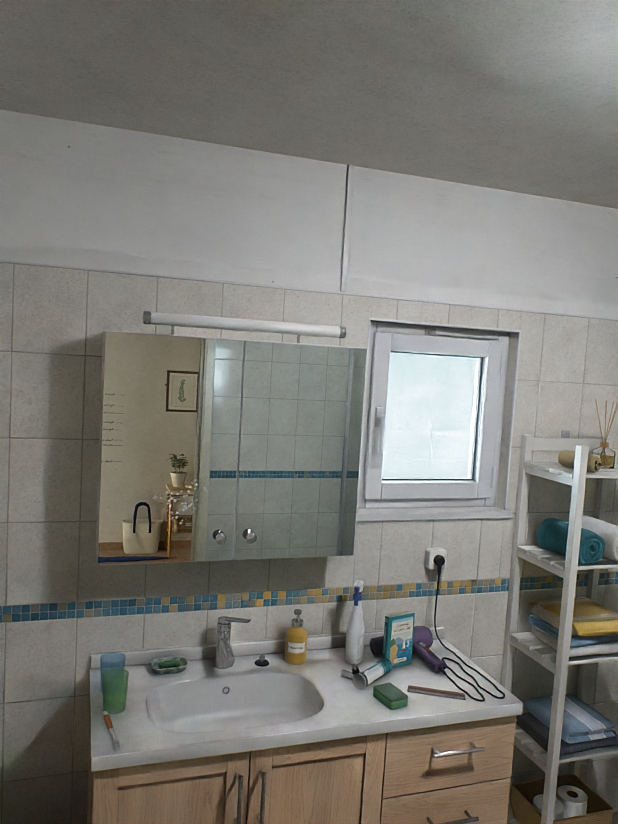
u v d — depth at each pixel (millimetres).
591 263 2579
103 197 2003
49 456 2018
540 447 2559
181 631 2198
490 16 1241
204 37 1392
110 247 2023
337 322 2267
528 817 2513
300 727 1842
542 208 2487
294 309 2215
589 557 2346
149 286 2062
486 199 2410
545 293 2526
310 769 1872
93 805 1681
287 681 2158
